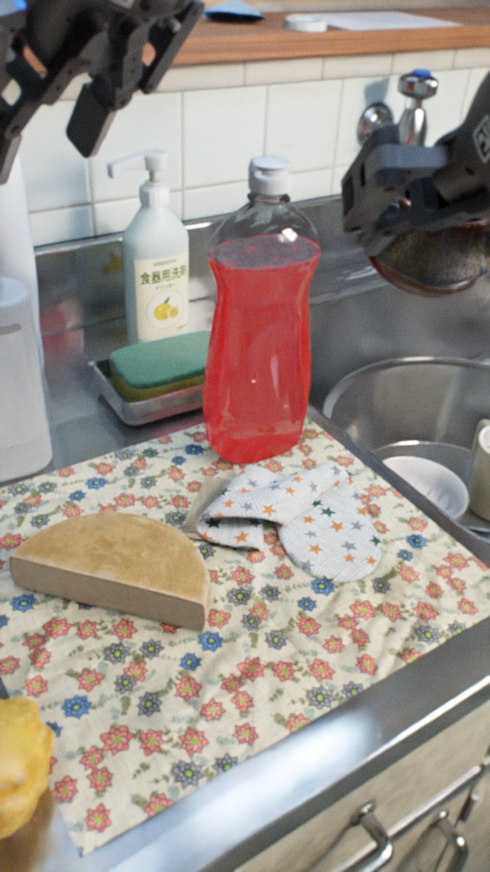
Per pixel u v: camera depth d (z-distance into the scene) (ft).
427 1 3.415
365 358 3.324
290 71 2.688
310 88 2.741
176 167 2.607
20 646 1.523
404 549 1.812
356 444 2.176
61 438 2.122
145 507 1.891
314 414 2.288
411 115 2.772
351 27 2.718
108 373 2.335
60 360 2.477
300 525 1.847
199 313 2.809
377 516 1.908
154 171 2.238
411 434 3.227
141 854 1.208
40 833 1.228
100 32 1.041
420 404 3.170
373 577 1.730
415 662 1.545
